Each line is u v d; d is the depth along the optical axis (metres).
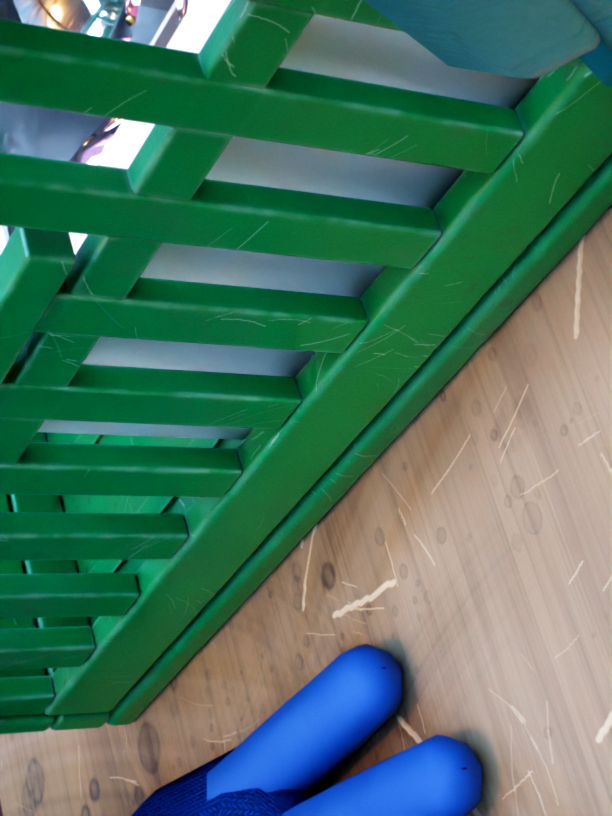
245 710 0.460
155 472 0.388
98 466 0.380
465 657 0.382
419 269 0.347
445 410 0.392
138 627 0.454
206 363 0.395
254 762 0.422
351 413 0.388
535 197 0.336
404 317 0.360
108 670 0.473
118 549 0.415
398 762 0.376
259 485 0.405
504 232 0.343
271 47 0.280
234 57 0.280
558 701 0.355
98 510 0.517
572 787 0.351
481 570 0.379
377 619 0.411
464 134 0.314
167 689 0.497
